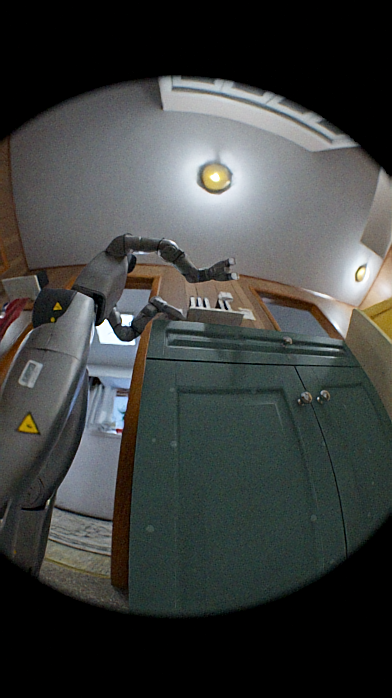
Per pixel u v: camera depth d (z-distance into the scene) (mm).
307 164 911
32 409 144
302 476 243
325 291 2038
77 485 1238
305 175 1012
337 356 516
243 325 1238
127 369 3194
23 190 1033
